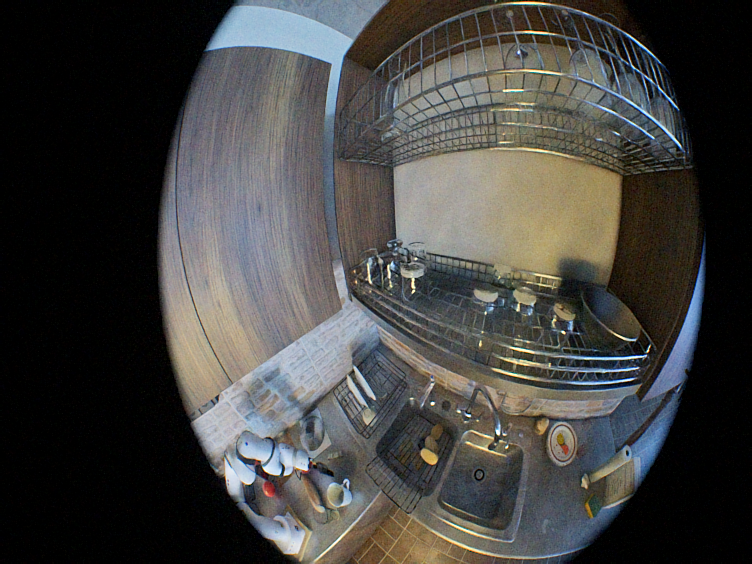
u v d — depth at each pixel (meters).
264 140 0.111
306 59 0.117
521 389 0.149
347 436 0.364
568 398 0.098
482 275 0.420
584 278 0.229
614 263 0.150
